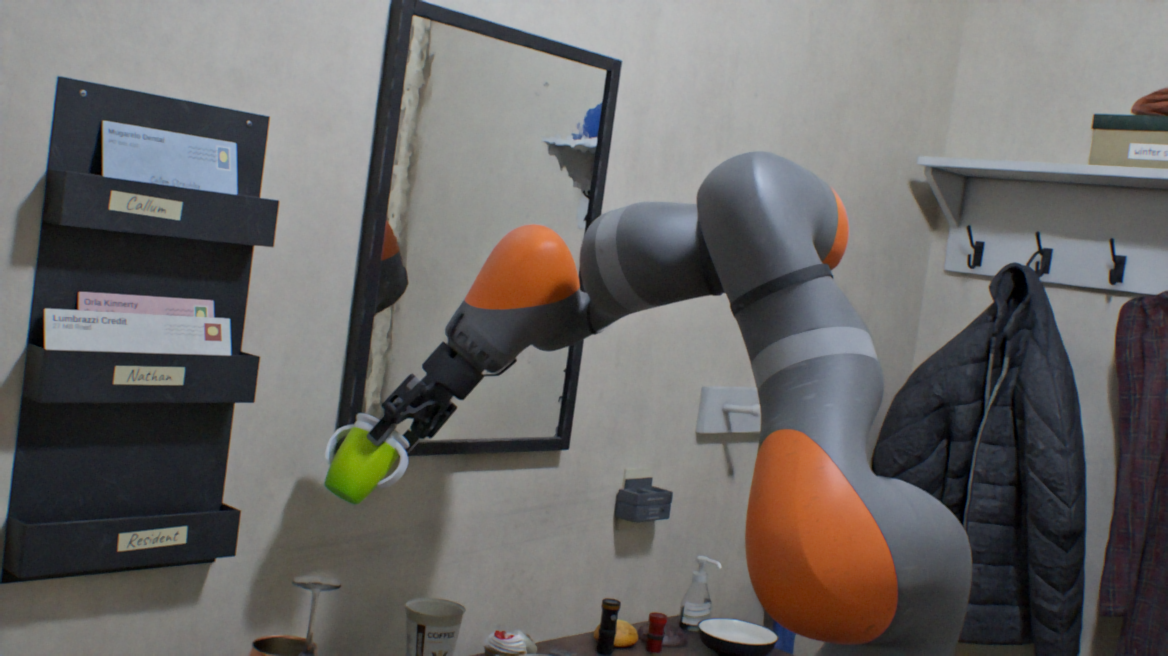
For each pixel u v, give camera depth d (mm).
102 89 1496
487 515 2051
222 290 1647
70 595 1555
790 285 1375
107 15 1491
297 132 1698
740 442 2533
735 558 2575
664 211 1571
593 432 2210
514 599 2123
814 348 1351
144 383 1536
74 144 1481
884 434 2840
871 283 2813
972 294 2907
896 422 2811
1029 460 2569
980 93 2920
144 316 1561
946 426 2776
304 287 1740
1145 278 2634
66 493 1531
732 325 2461
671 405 2357
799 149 2544
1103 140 2541
